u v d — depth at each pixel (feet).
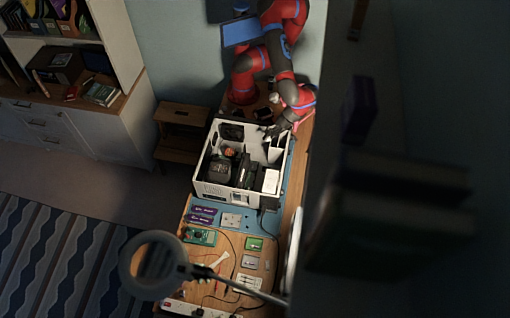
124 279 2.247
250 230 4.926
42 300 6.535
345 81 2.397
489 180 1.113
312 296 1.571
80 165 8.526
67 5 5.173
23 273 6.823
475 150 1.246
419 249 1.123
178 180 8.387
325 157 2.021
